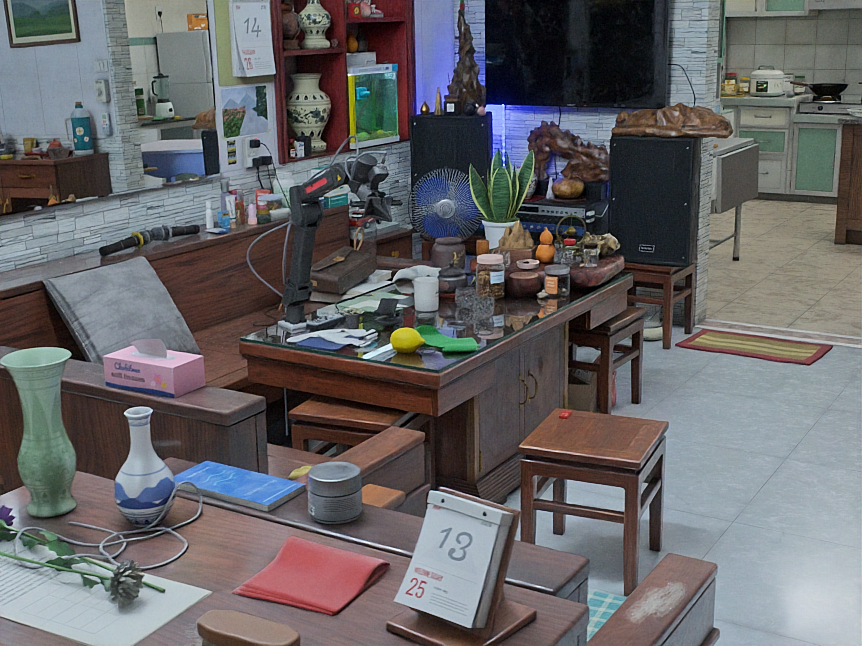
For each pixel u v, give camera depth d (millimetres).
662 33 5425
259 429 2349
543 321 3781
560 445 3137
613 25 5540
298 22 5002
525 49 5805
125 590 1465
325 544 1643
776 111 9288
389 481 2801
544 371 4049
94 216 4142
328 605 1463
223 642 1327
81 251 4110
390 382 3351
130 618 1446
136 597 1485
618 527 3545
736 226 7206
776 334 5589
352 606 1469
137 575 1485
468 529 1379
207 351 4082
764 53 9785
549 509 3159
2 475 2683
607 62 5597
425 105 5660
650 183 5253
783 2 9297
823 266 7051
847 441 4211
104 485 1864
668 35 5426
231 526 1706
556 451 3102
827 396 4701
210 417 2281
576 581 1599
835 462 4020
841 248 7565
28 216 3896
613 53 5571
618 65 5572
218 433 2284
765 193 9516
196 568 1578
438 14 5941
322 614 1451
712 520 3582
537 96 5829
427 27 5867
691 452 4133
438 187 5174
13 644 1394
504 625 1394
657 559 3334
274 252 4678
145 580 1544
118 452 2453
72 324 3666
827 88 9141
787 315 5946
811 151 9217
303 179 5147
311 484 1757
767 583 3184
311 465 3038
